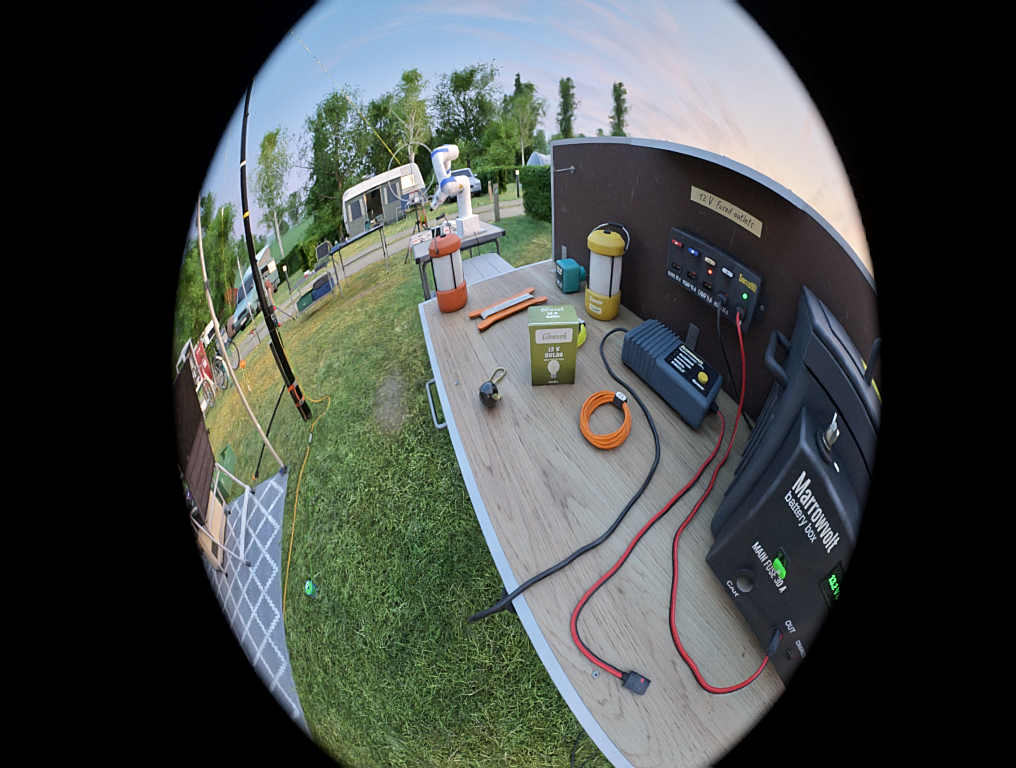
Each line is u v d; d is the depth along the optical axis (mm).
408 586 735
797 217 119
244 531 487
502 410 365
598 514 249
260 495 796
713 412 293
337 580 671
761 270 220
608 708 103
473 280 966
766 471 118
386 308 2503
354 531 867
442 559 827
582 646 152
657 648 134
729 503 173
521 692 486
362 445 1213
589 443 316
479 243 1266
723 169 220
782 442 104
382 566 782
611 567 206
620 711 97
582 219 597
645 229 429
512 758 272
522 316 548
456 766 213
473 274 1015
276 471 988
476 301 618
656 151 326
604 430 328
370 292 3064
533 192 4553
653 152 333
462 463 304
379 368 1752
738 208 224
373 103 13519
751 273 220
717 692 57
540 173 4175
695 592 160
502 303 569
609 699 110
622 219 476
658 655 129
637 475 275
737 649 86
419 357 1796
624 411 335
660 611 161
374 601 651
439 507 996
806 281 136
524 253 3348
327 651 395
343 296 3206
